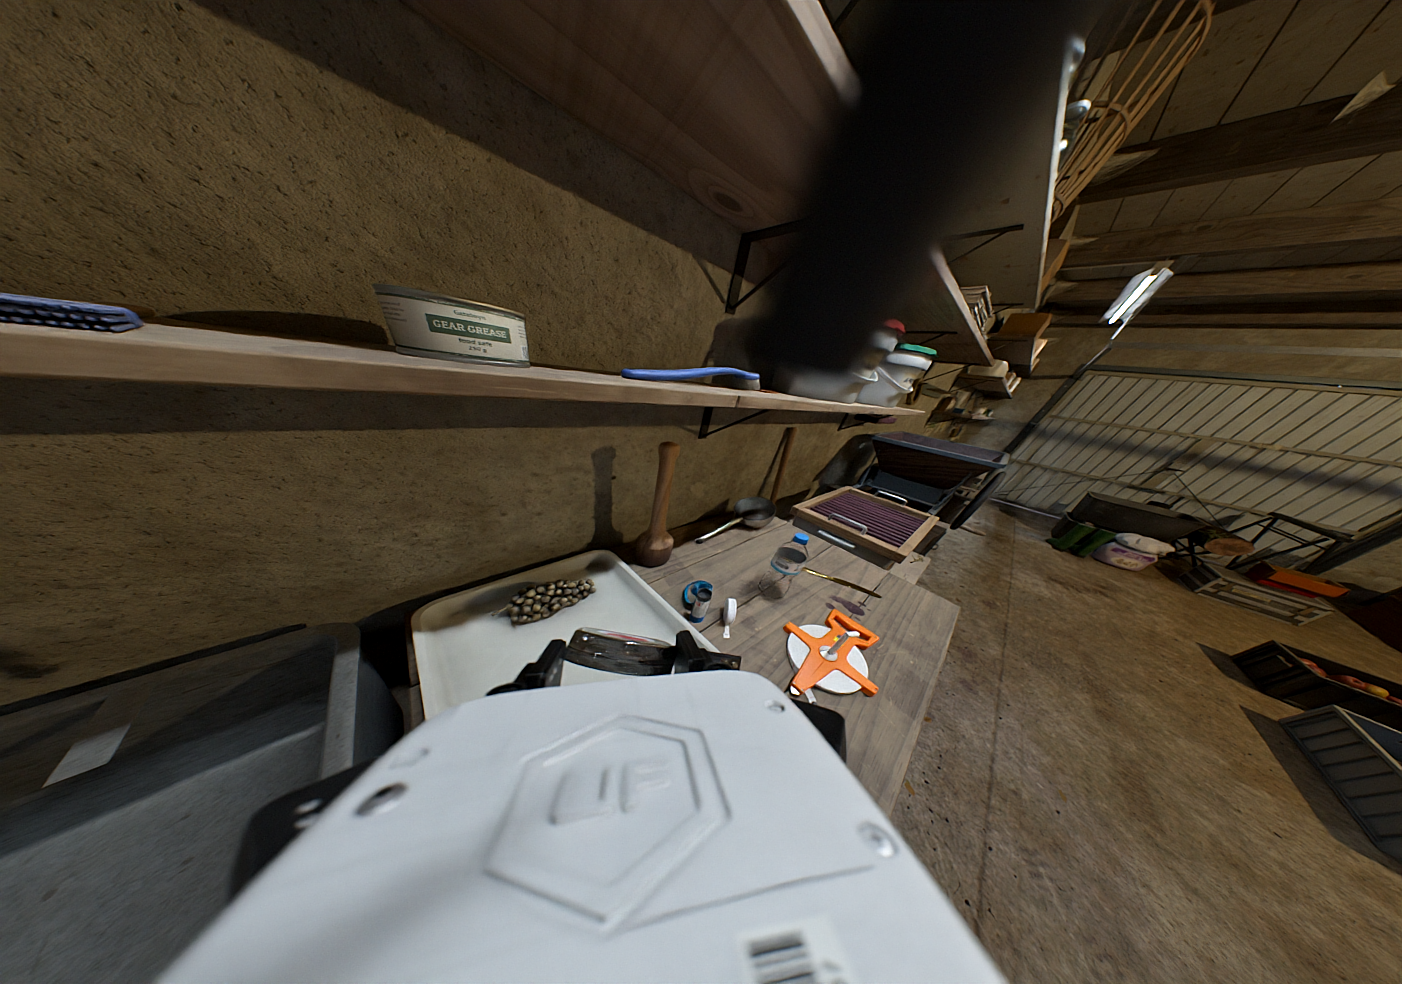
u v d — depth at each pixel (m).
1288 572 2.125
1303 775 1.061
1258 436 2.607
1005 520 3.235
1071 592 2.015
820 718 0.100
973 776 0.913
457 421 0.376
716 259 0.473
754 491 1.030
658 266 0.424
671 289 0.454
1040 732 1.072
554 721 0.070
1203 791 0.965
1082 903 0.700
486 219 0.297
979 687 1.213
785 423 0.903
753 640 0.504
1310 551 2.592
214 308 0.234
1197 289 2.045
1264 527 2.471
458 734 0.066
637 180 0.355
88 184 0.186
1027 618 1.681
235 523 0.305
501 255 0.318
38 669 0.278
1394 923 0.742
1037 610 1.767
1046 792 0.900
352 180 0.241
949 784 0.884
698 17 0.194
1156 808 0.902
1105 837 0.820
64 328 0.114
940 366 1.628
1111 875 0.751
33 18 0.158
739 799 0.051
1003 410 3.653
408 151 0.249
